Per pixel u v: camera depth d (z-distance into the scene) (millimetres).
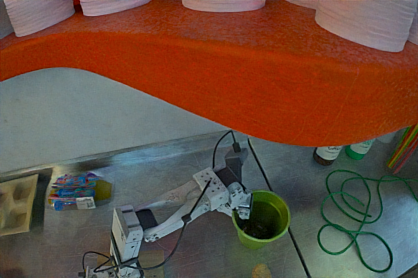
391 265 425
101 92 528
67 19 259
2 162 588
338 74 142
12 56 227
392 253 445
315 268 458
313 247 493
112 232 328
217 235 530
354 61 140
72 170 655
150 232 294
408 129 533
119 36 187
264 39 162
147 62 193
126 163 686
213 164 373
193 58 171
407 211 523
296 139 190
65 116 546
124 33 186
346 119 171
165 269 476
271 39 162
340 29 171
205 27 182
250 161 682
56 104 515
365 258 455
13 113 493
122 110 580
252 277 435
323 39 167
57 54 232
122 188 629
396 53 159
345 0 152
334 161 668
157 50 179
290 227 534
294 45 155
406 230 485
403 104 174
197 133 698
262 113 180
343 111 165
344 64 139
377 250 464
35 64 242
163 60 184
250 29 178
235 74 165
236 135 706
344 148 703
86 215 569
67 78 478
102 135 620
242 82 167
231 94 179
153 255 487
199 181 334
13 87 447
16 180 608
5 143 545
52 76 463
